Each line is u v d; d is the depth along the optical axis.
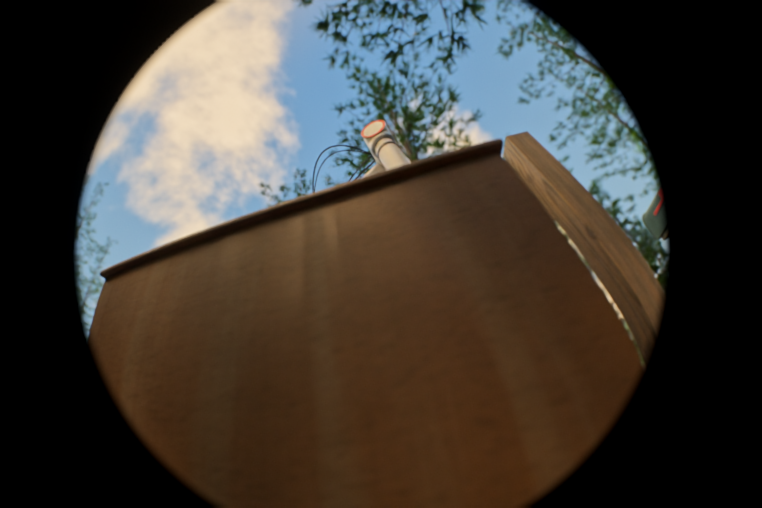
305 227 0.613
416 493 0.291
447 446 0.315
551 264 0.421
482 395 0.340
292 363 0.430
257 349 0.460
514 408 0.321
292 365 0.428
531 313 0.385
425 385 0.365
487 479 0.282
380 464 0.320
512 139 0.881
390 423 0.347
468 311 0.412
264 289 0.535
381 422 0.350
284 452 0.352
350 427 0.355
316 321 0.465
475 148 0.606
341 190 0.639
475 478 0.286
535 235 0.459
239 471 0.345
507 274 0.431
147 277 0.659
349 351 0.420
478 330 0.391
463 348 0.382
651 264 7.035
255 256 0.597
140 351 0.518
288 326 0.472
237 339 0.481
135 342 0.537
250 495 0.322
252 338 0.475
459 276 0.450
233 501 0.318
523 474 0.274
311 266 0.541
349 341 0.430
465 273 0.451
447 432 0.325
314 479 0.324
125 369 0.499
